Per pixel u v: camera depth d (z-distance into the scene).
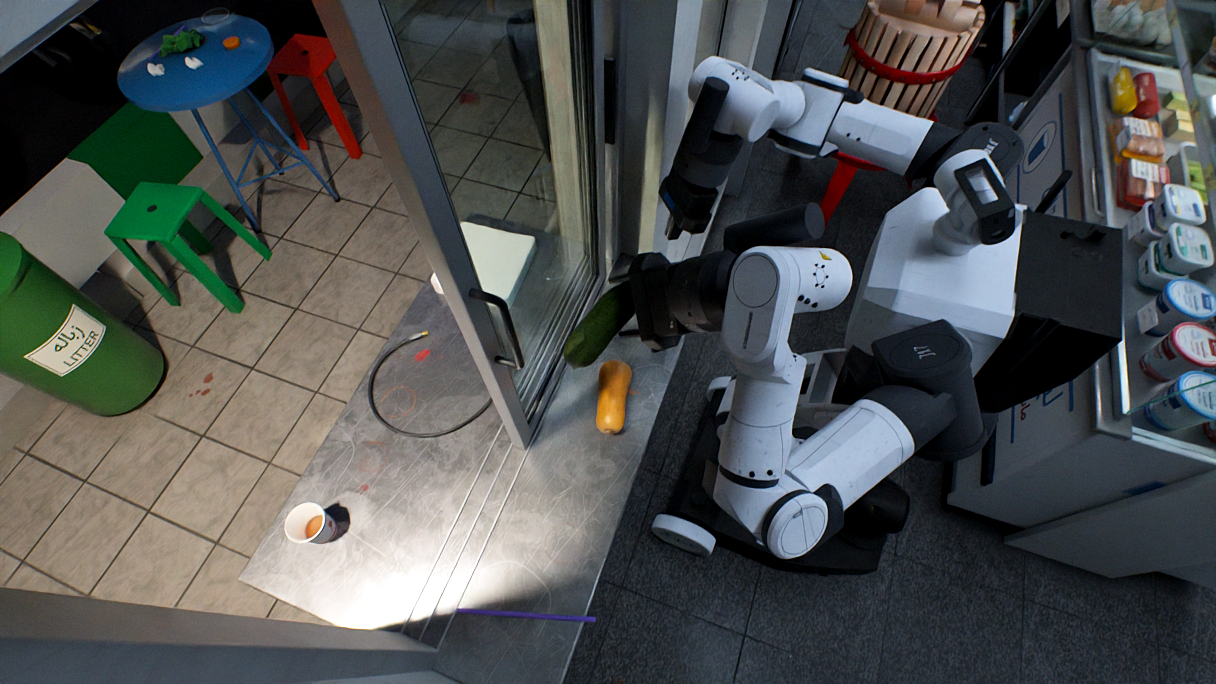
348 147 2.645
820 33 3.110
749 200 2.512
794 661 1.638
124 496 1.916
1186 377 1.151
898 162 0.895
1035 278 0.712
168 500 1.906
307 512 0.866
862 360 0.899
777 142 0.957
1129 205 1.539
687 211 0.872
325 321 2.248
